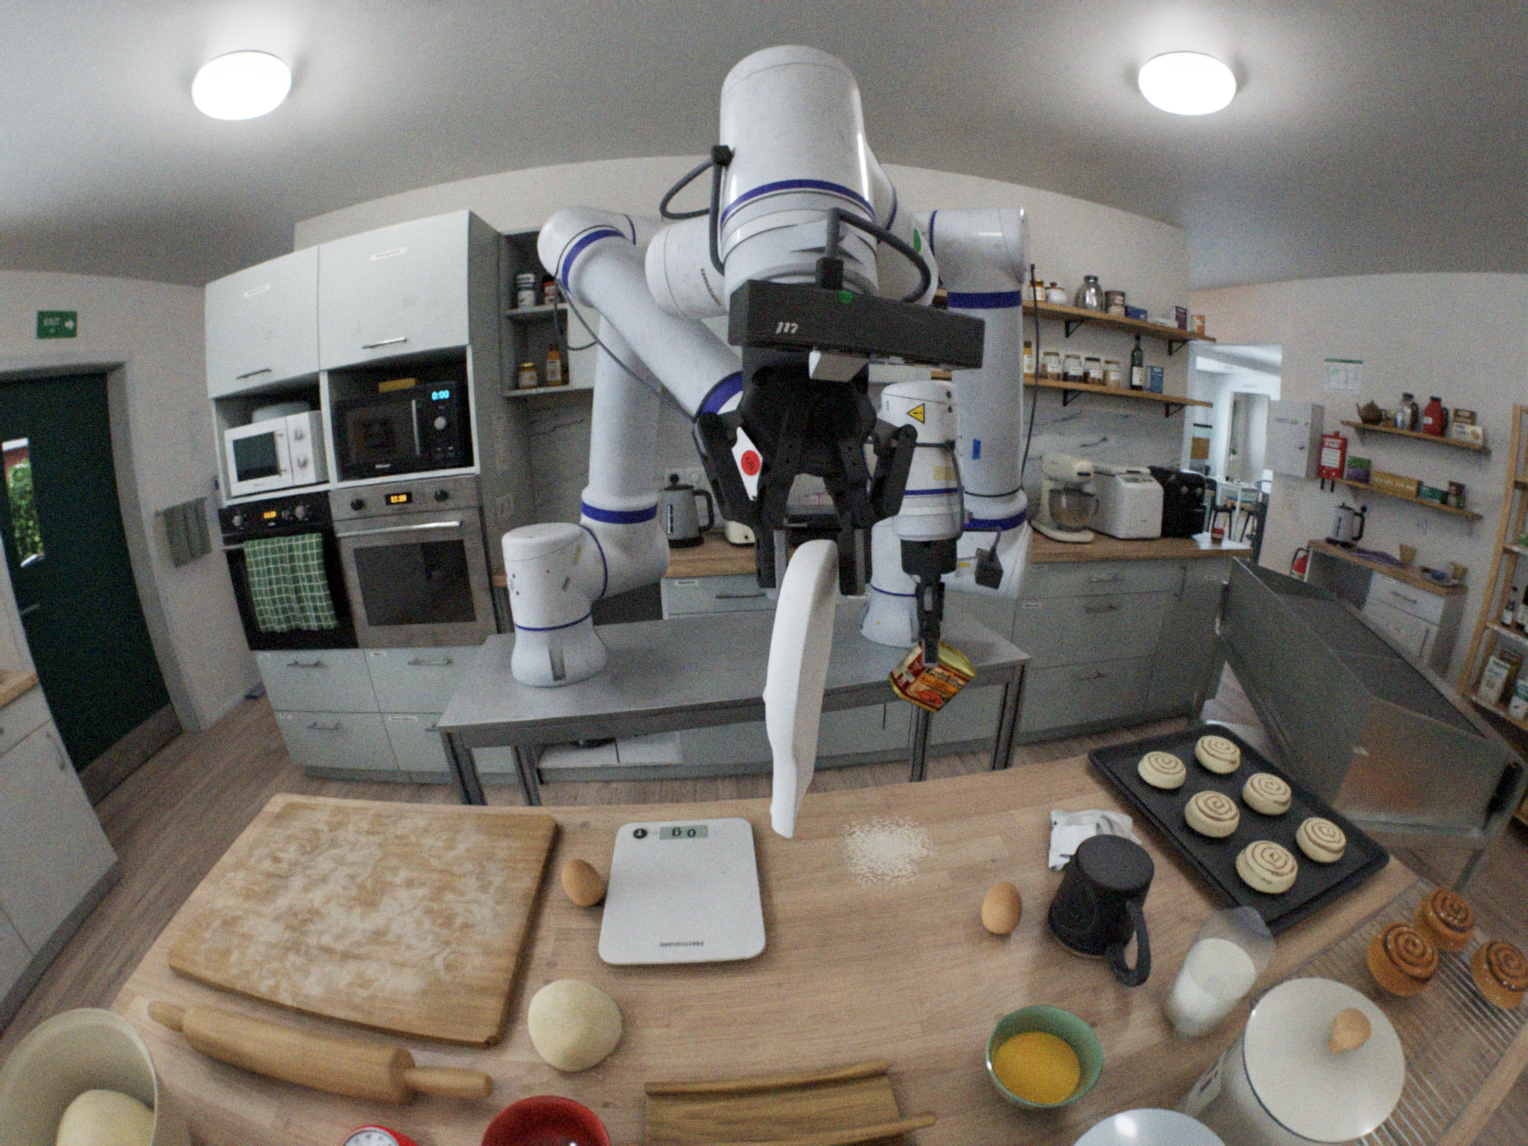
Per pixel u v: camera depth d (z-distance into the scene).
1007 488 1.025
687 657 1.186
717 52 1.222
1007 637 2.178
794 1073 0.374
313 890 0.499
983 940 0.525
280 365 1.466
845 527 0.341
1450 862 1.191
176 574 2.068
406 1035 0.370
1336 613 1.673
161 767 1.821
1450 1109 0.151
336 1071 0.286
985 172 2.059
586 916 0.558
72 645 1.394
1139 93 1.186
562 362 1.962
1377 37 0.477
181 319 1.881
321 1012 0.356
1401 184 1.018
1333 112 0.862
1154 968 0.452
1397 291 1.805
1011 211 0.765
